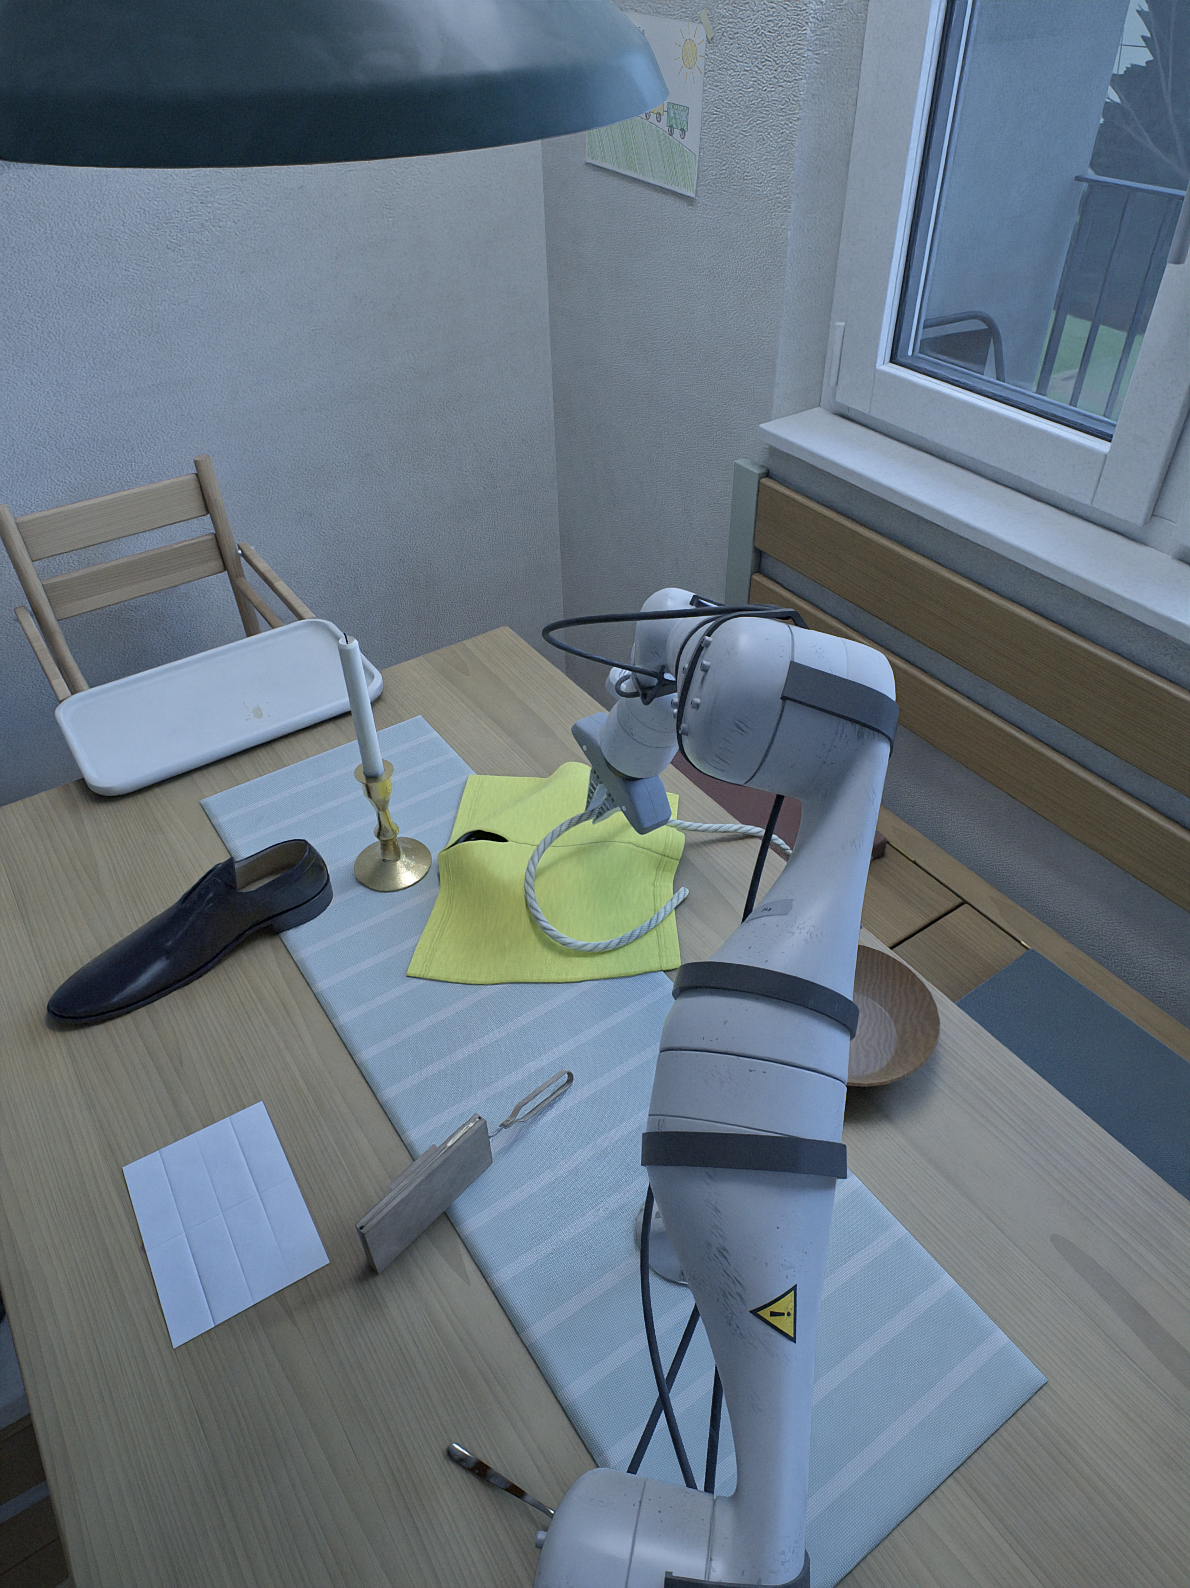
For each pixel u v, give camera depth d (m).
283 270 1.701
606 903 1.120
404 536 2.098
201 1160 0.917
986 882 1.564
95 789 1.279
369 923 1.128
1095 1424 0.750
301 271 1.718
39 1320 0.816
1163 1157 1.182
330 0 0.377
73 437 1.656
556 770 1.291
